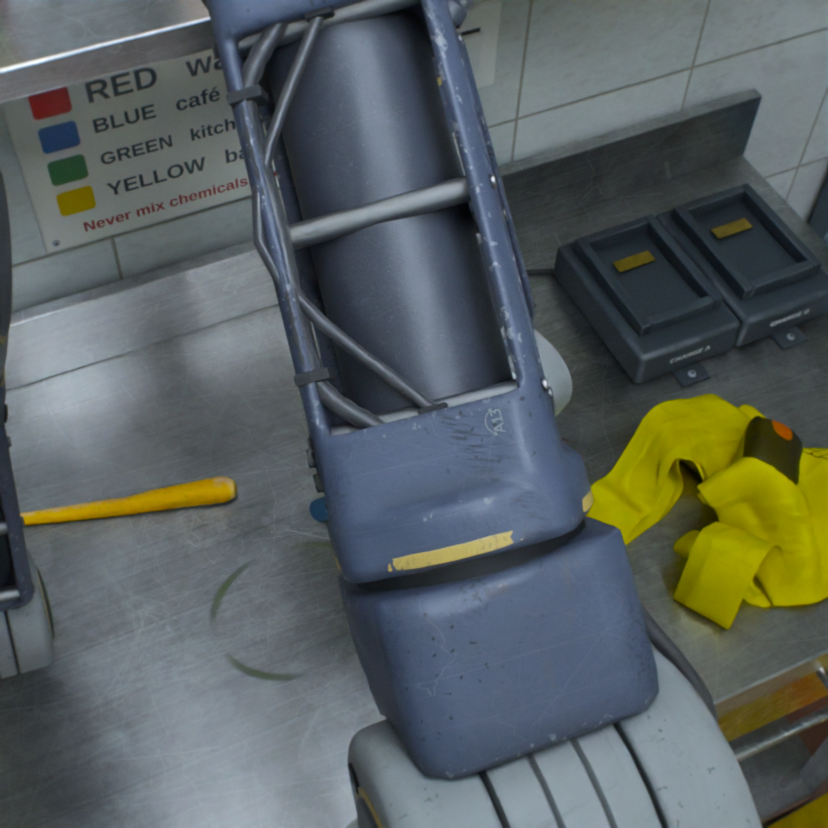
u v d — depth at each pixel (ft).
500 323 2.031
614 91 3.874
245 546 3.273
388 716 1.319
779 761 5.163
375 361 1.254
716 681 3.061
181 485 3.316
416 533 1.204
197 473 3.414
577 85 3.779
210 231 3.571
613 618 1.237
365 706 3.001
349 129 1.286
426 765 1.218
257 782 2.879
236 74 1.283
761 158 4.504
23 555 1.977
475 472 1.219
